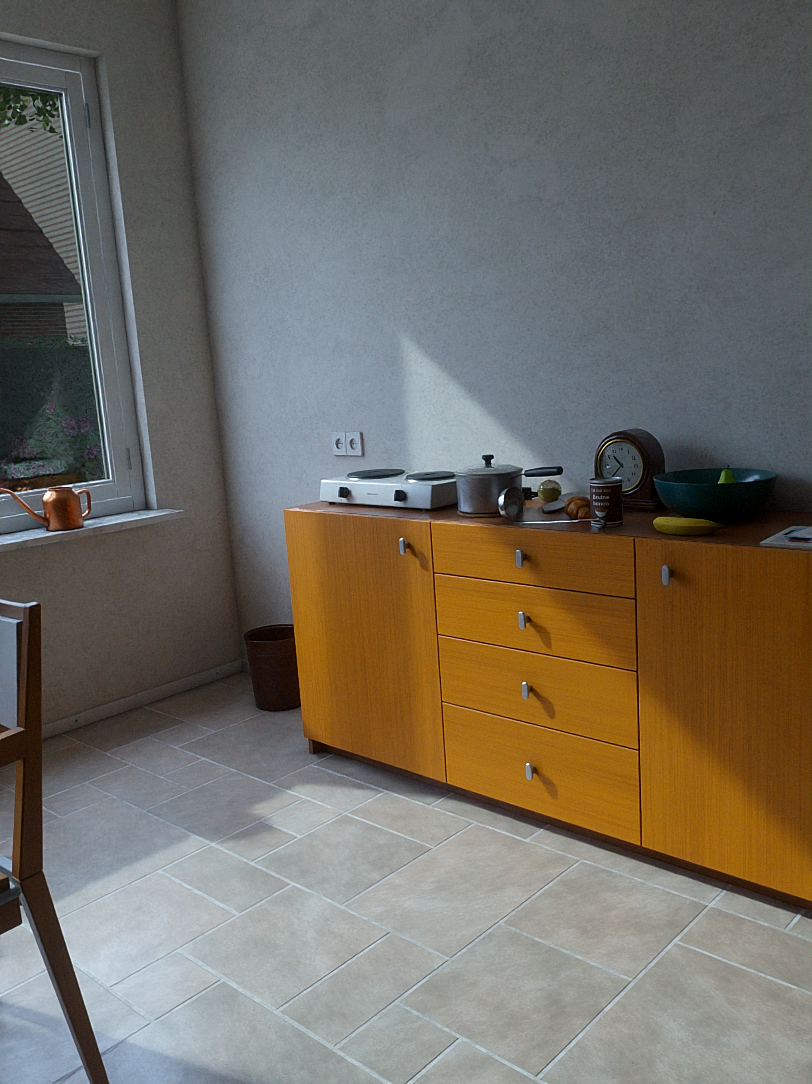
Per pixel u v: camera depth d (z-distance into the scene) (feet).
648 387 8.266
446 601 8.313
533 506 8.679
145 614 11.936
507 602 7.853
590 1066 5.432
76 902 7.518
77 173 11.093
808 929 6.551
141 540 11.812
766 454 7.674
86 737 11.017
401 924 6.930
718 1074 5.309
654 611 6.940
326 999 6.163
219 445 12.556
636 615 7.065
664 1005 5.893
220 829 8.566
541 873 7.484
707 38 7.398
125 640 11.757
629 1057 5.481
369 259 10.190
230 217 11.598
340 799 9.001
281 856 8.018
